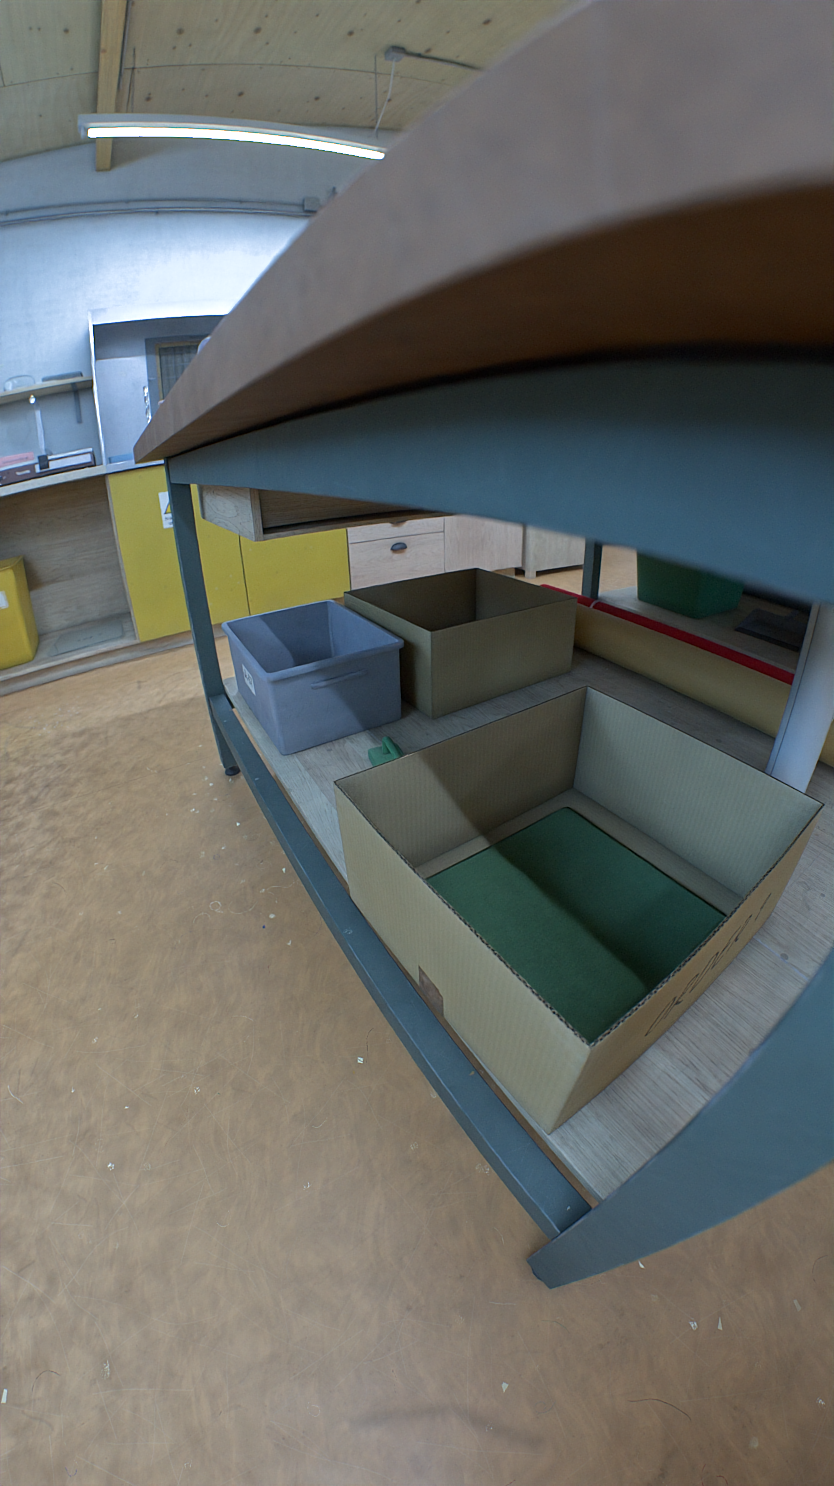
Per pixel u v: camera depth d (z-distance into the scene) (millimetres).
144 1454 210
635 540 141
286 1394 299
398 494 245
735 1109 144
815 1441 182
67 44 804
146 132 1173
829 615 653
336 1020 796
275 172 1982
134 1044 723
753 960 559
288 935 958
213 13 896
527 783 821
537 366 169
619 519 143
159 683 2028
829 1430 187
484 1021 444
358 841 589
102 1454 199
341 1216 512
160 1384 284
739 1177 144
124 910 991
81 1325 324
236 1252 454
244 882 1082
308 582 2576
